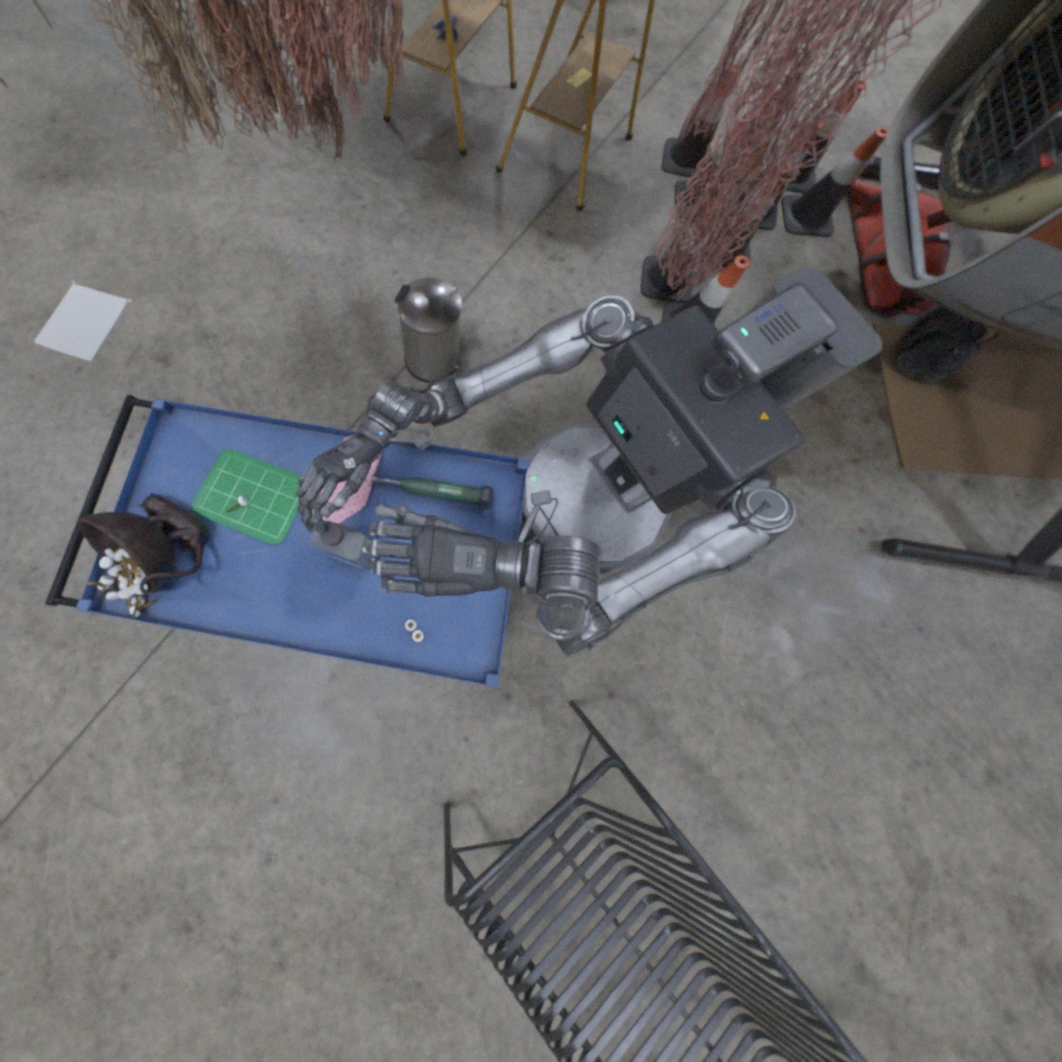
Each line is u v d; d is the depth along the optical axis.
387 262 2.255
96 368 2.101
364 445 0.809
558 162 2.420
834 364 0.779
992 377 2.103
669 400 0.891
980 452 2.009
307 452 1.088
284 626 0.987
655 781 1.685
